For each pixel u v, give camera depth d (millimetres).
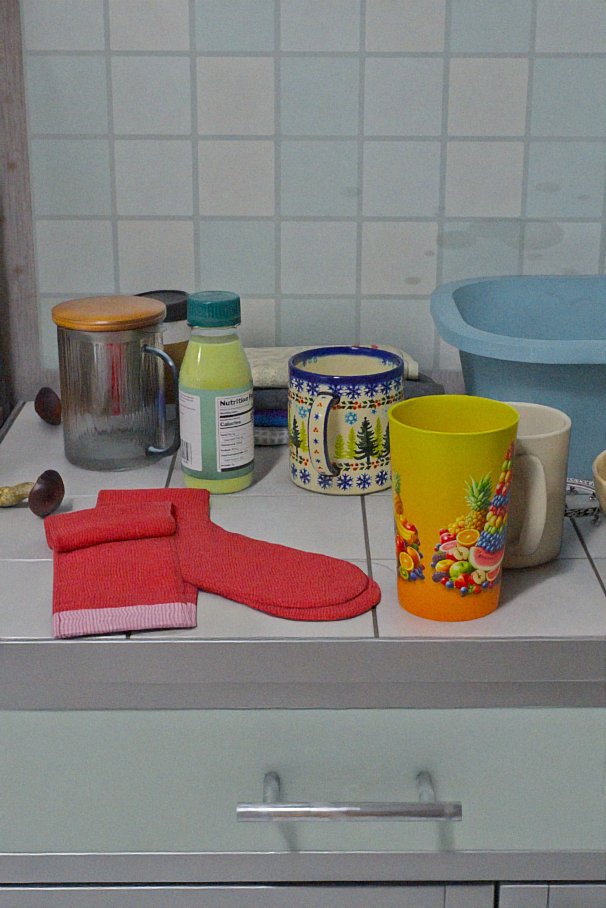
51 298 1353
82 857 944
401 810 884
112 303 1187
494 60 1285
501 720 914
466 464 872
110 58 1283
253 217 1329
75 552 998
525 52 1282
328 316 1359
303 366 1158
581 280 1295
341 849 945
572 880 958
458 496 880
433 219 1330
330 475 1114
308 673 895
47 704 908
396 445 892
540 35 1278
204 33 1276
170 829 939
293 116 1300
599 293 1297
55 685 904
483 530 893
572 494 1119
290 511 1093
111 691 905
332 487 1120
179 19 1273
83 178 1317
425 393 1247
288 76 1288
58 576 972
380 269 1345
